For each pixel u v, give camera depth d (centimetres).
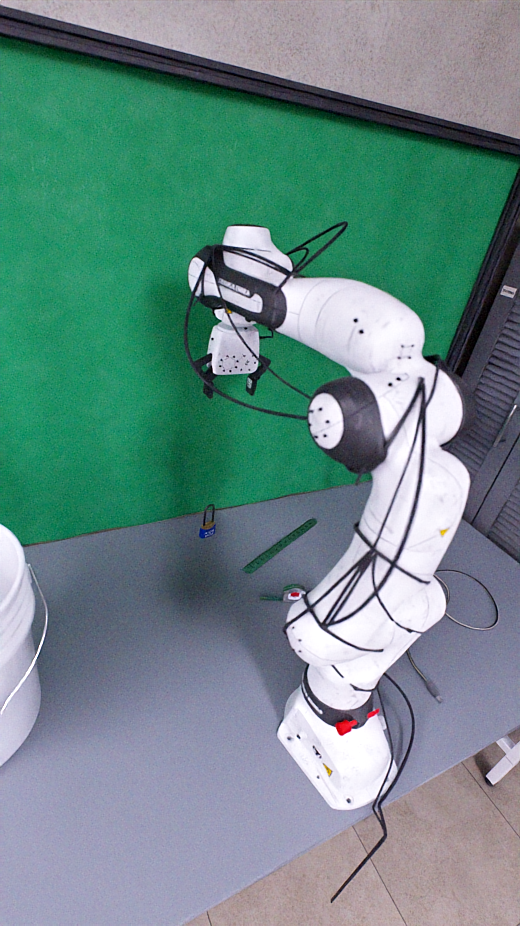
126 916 61.5
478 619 113.7
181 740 81.1
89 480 112.8
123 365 99.1
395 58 107.3
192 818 71.6
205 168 84.9
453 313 132.8
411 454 50.0
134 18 84.8
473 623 112.4
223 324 93.6
